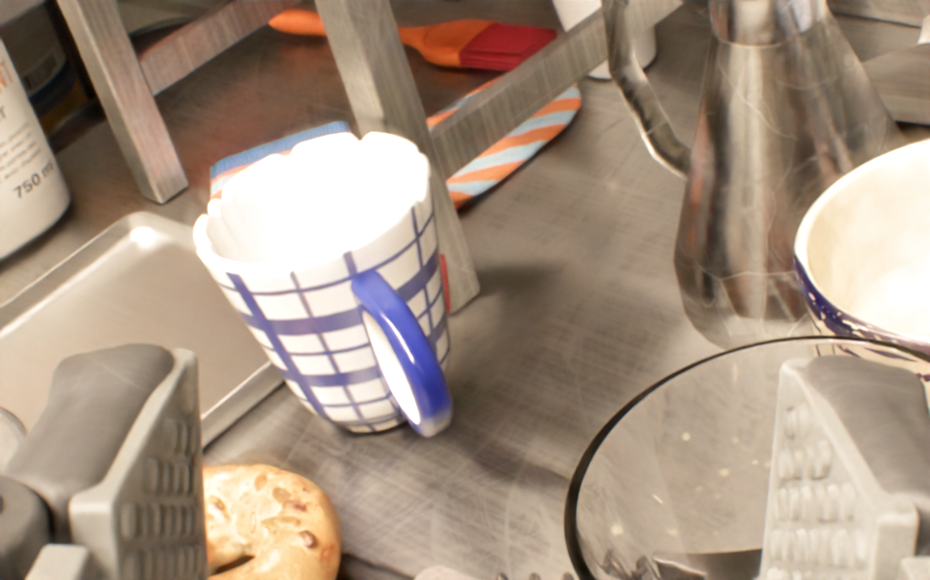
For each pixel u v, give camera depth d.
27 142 0.780
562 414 0.574
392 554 0.538
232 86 0.885
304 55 0.892
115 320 0.710
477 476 0.559
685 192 0.577
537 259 0.660
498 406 0.588
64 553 0.111
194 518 0.149
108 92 0.758
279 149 0.795
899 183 0.408
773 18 0.513
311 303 0.539
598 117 0.742
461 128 0.627
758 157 0.533
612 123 0.734
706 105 0.547
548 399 0.583
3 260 0.790
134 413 0.134
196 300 0.704
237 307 0.560
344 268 0.531
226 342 0.670
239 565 0.555
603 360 0.593
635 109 0.617
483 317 0.637
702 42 0.775
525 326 0.624
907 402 0.140
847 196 0.402
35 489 0.121
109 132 0.882
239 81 0.888
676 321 0.600
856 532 0.123
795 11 0.513
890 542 0.119
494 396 0.593
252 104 0.858
